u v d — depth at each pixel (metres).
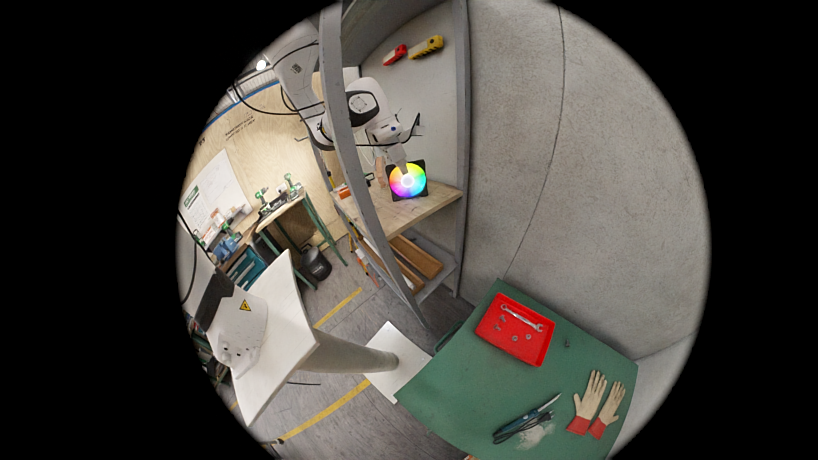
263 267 0.601
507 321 0.407
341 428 0.327
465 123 0.307
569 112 0.148
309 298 1.077
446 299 1.125
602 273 0.277
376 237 0.296
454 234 0.719
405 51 0.179
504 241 0.524
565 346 0.308
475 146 0.373
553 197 0.307
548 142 0.232
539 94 0.163
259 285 0.170
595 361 0.229
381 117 0.228
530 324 0.382
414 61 0.218
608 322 0.295
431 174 0.541
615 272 0.237
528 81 0.153
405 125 0.450
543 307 0.423
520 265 0.530
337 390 0.550
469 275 0.848
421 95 0.317
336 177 1.308
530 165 0.303
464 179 0.442
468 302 1.097
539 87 0.149
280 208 0.666
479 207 0.515
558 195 0.293
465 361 0.334
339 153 0.158
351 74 0.374
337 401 0.485
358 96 0.146
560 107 0.154
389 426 0.431
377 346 0.839
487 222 0.531
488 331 0.391
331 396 0.500
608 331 0.300
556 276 0.425
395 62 0.238
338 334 0.875
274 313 0.136
